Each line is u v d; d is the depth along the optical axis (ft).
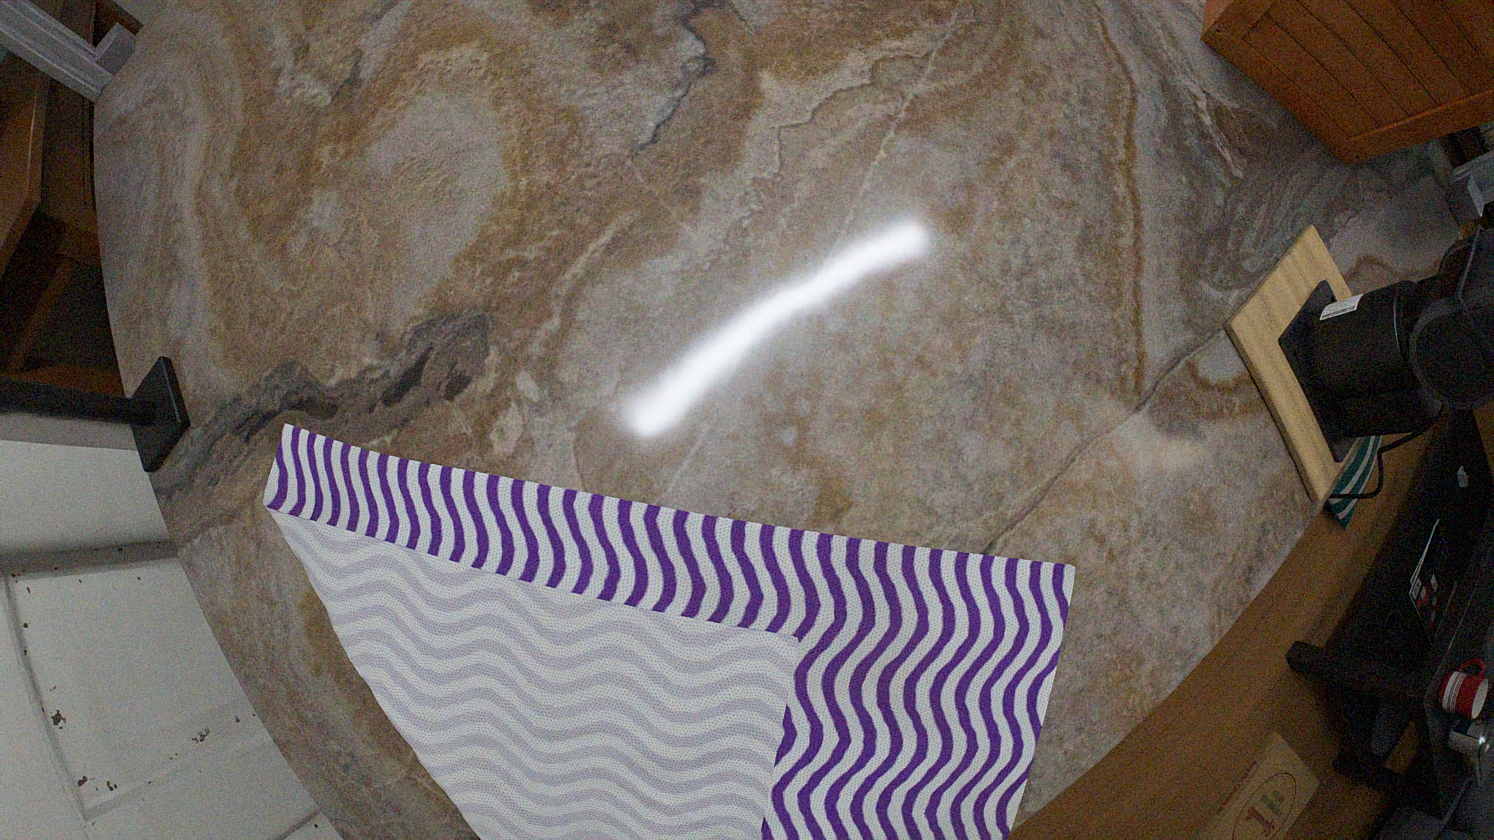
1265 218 0.991
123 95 1.045
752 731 0.904
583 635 0.917
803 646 0.920
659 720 0.905
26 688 0.633
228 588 0.925
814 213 0.983
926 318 0.968
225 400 0.958
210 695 1.328
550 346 0.964
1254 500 0.940
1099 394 0.958
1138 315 0.970
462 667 0.911
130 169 1.016
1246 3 0.838
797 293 0.971
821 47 1.013
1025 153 0.996
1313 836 3.004
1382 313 0.697
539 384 0.959
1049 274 0.975
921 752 0.903
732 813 0.891
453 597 0.922
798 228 0.981
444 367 0.962
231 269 0.982
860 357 0.962
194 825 0.986
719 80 1.006
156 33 1.065
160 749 1.029
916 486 0.945
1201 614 0.923
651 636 0.918
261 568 0.930
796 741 0.906
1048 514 0.941
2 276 0.921
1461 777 1.717
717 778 0.897
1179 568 0.931
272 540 0.935
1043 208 0.986
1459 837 1.776
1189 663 0.915
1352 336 0.777
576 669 0.912
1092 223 0.985
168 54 1.051
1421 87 0.627
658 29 1.018
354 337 0.967
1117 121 1.005
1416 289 0.647
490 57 1.016
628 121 0.999
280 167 1.002
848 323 0.967
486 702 0.906
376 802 0.891
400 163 0.997
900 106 1.002
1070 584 0.926
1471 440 2.844
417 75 1.015
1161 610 0.924
